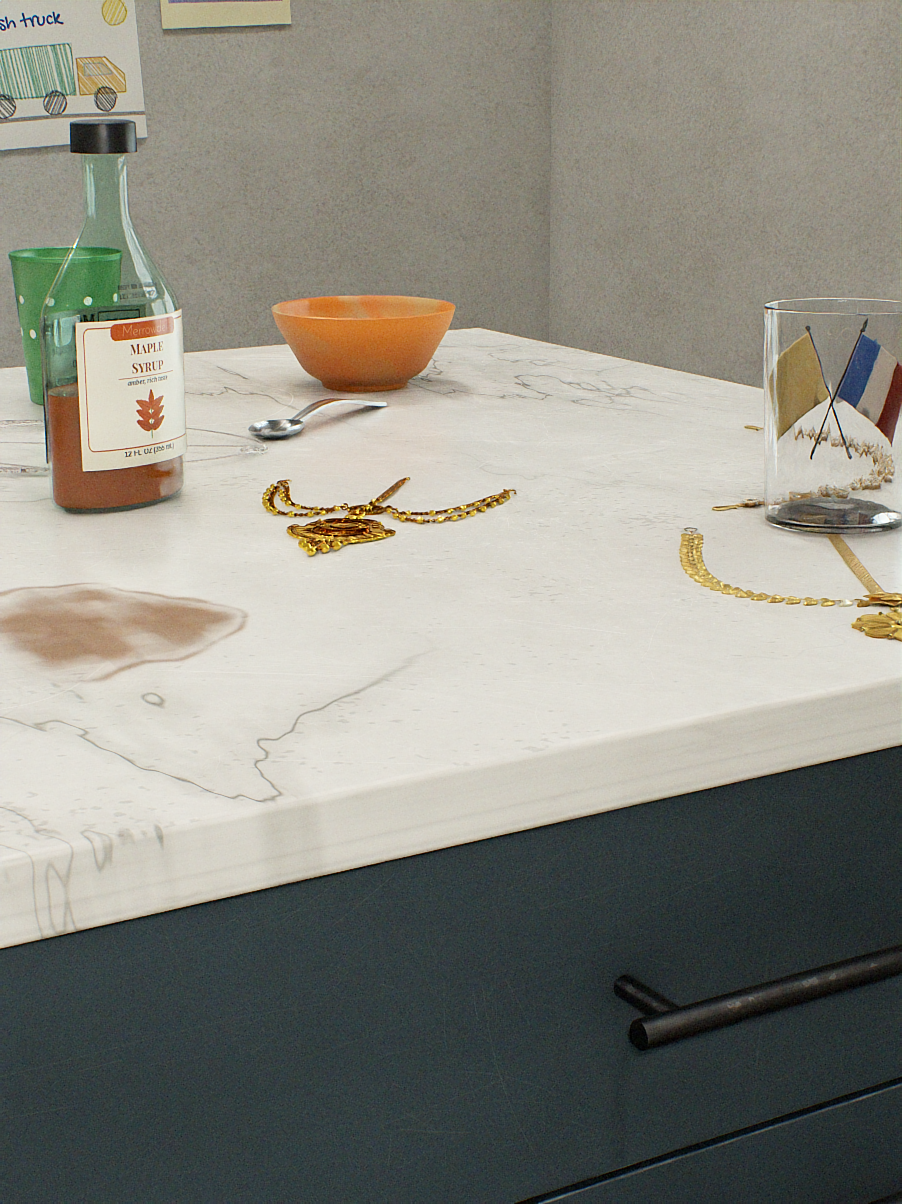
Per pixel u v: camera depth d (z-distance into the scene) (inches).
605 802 30.75
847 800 34.63
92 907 26.83
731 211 127.93
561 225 143.34
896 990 36.22
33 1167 28.35
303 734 30.61
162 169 129.32
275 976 29.66
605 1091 33.31
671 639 35.27
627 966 32.98
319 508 44.76
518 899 31.58
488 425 54.24
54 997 27.95
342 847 28.57
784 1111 35.47
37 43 123.65
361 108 135.28
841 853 34.83
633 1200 34.15
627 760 30.79
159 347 44.50
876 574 39.39
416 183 138.50
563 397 58.29
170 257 130.84
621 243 137.84
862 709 32.98
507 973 31.78
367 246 137.67
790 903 34.48
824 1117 36.01
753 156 125.52
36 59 123.81
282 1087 30.14
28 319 56.59
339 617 36.66
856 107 117.56
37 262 55.77
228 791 28.34
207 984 29.12
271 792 28.29
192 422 54.80
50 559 40.73
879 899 35.52
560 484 47.23
